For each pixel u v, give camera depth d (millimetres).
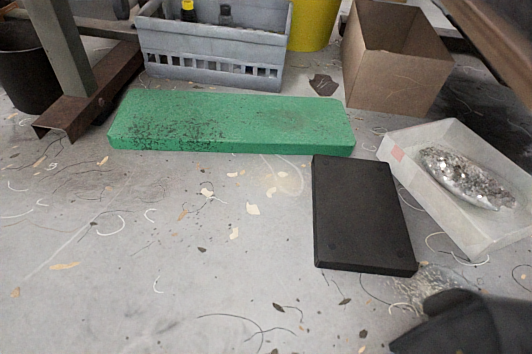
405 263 394
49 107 507
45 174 474
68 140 530
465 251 434
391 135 537
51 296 352
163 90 609
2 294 349
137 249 401
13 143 514
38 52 500
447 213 441
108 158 508
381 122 641
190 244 412
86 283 366
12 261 377
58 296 353
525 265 431
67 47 464
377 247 407
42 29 448
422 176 470
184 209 450
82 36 797
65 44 461
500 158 520
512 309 193
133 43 684
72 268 377
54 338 324
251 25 776
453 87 769
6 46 562
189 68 664
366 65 596
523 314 190
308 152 545
